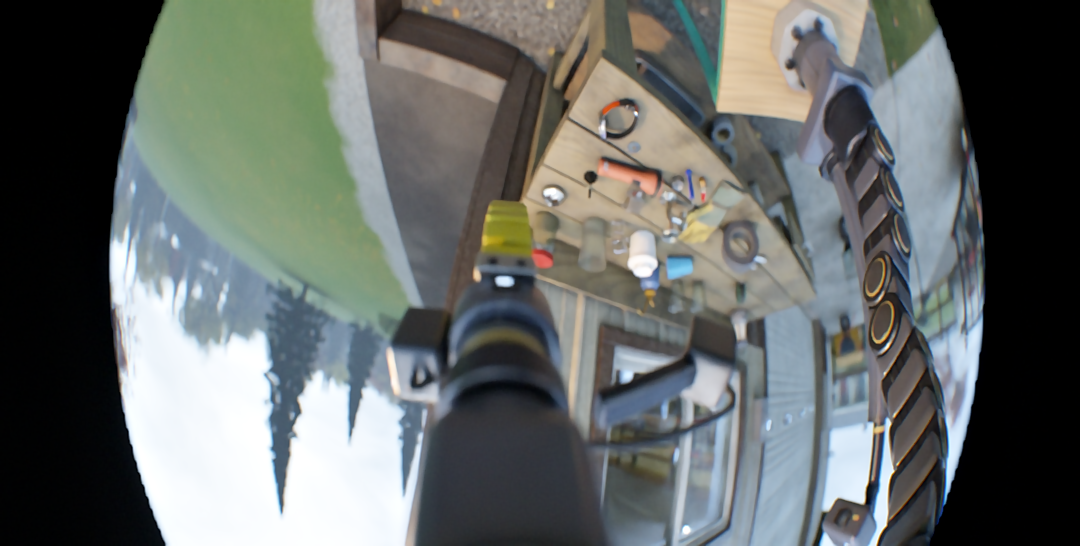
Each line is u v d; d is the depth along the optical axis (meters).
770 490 1.690
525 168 1.048
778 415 1.983
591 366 0.955
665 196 0.662
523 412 0.058
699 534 1.001
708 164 0.536
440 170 2.144
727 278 0.981
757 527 1.492
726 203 0.609
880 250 0.113
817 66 0.194
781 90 0.350
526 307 0.092
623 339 1.012
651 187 0.590
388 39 0.879
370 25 0.791
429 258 4.011
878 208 0.118
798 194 1.417
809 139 0.257
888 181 0.098
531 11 1.006
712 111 0.931
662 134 0.509
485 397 0.062
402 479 23.237
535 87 1.198
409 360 0.083
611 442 0.070
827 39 0.170
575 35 0.882
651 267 0.839
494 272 0.104
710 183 0.584
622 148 0.571
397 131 1.764
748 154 1.035
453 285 0.801
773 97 0.374
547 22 1.047
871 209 0.134
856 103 0.135
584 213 0.817
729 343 0.089
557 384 0.072
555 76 1.074
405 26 0.934
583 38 0.852
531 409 0.060
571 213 0.829
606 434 0.887
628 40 0.501
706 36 0.890
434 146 1.894
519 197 1.003
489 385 0.068
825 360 3.348
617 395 0.080
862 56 0.377
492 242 0.118
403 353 0.082
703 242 0.807
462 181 2.245
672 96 0.940
